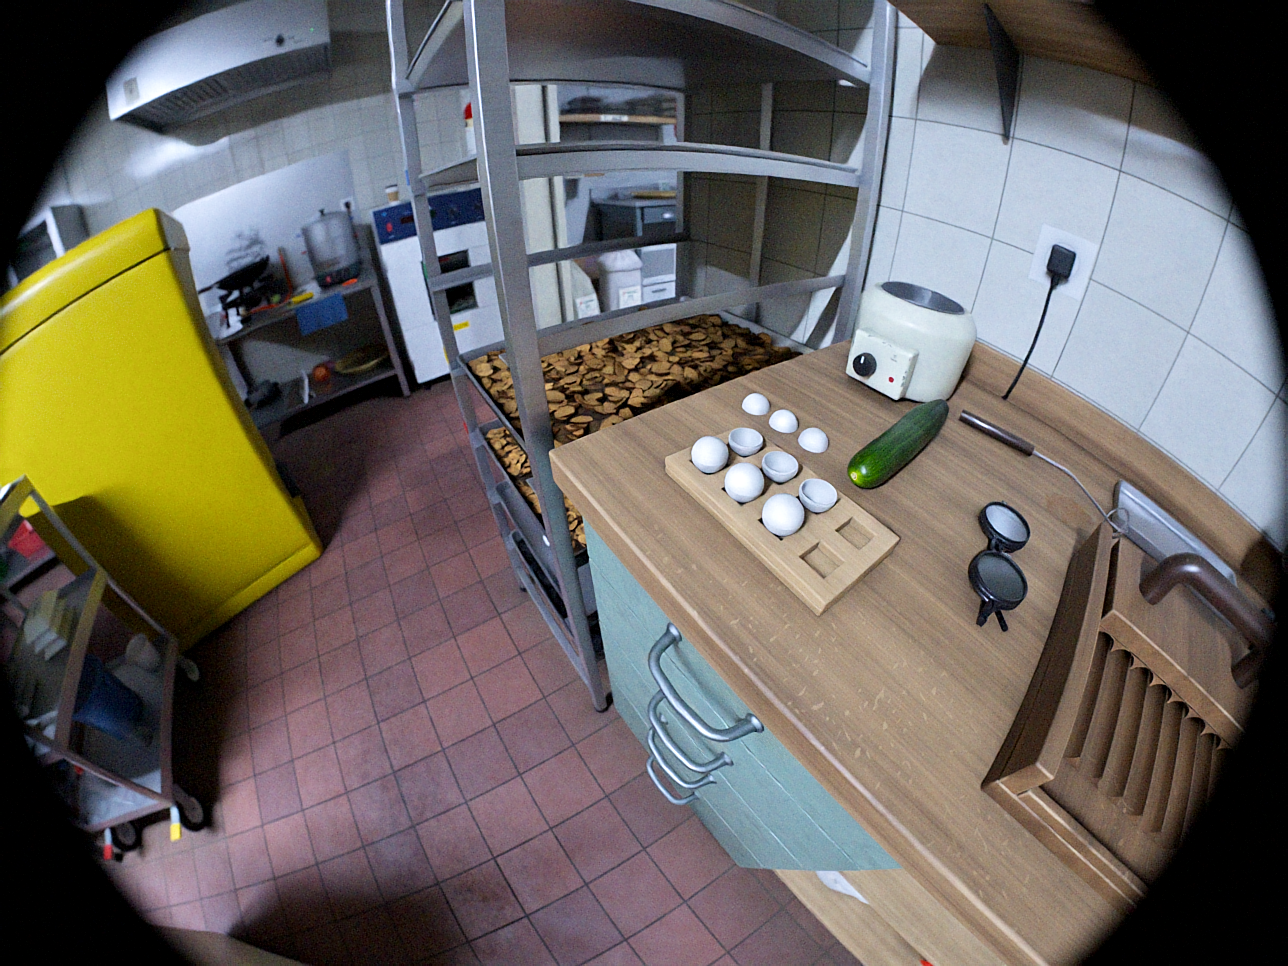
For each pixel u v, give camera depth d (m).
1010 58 0.236
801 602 0.269
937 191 0.453
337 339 2.252
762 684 0.228
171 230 0.667
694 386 0.676
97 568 0.587
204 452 0.892
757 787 0.363
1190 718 0.116
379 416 2.097
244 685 0.930
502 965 0.505
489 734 0.928
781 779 0.308
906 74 0.383
